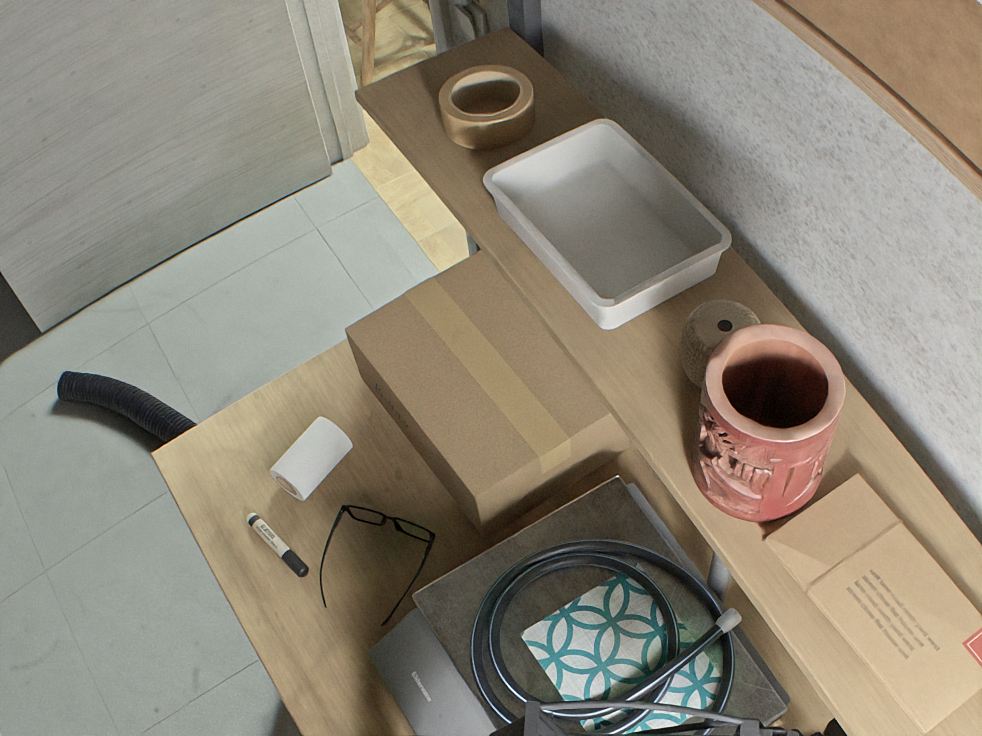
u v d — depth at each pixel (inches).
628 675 56.76
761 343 37.18
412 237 110.75
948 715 39.26
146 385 106.41
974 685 39.01
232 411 66.08
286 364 106.59
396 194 112.45
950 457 43.01
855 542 40.52
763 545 41.07
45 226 95.41
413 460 64.89
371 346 61.04
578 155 45.02
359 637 61.97
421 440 61.65
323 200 112.52
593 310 42.72
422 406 59.89
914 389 42.49
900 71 29.89
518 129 45.94
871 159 35.47
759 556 40.95
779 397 40.30
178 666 98.18
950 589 40.01
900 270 38.36
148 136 93.35
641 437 42.32
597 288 44.07
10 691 97.75
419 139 46.83
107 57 80.41
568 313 43.92
